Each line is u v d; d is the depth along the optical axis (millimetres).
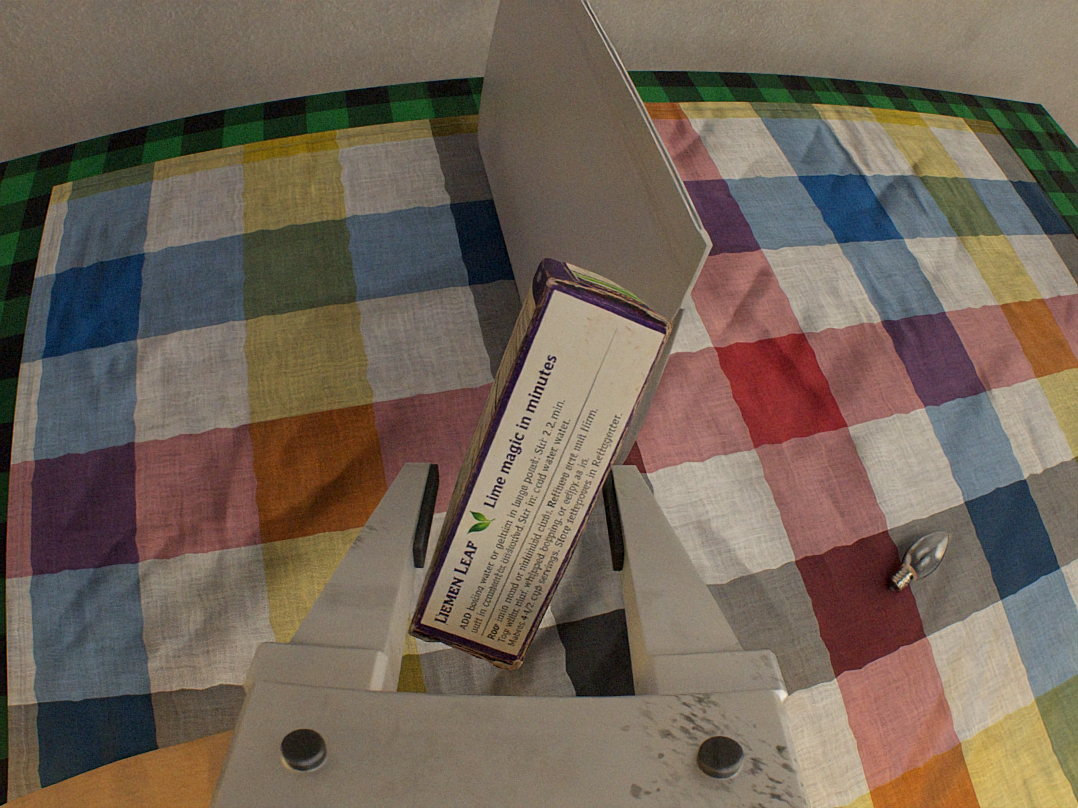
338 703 89
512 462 145
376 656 111
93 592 327
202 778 288
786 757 81
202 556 347
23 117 480
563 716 89
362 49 547
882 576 385
